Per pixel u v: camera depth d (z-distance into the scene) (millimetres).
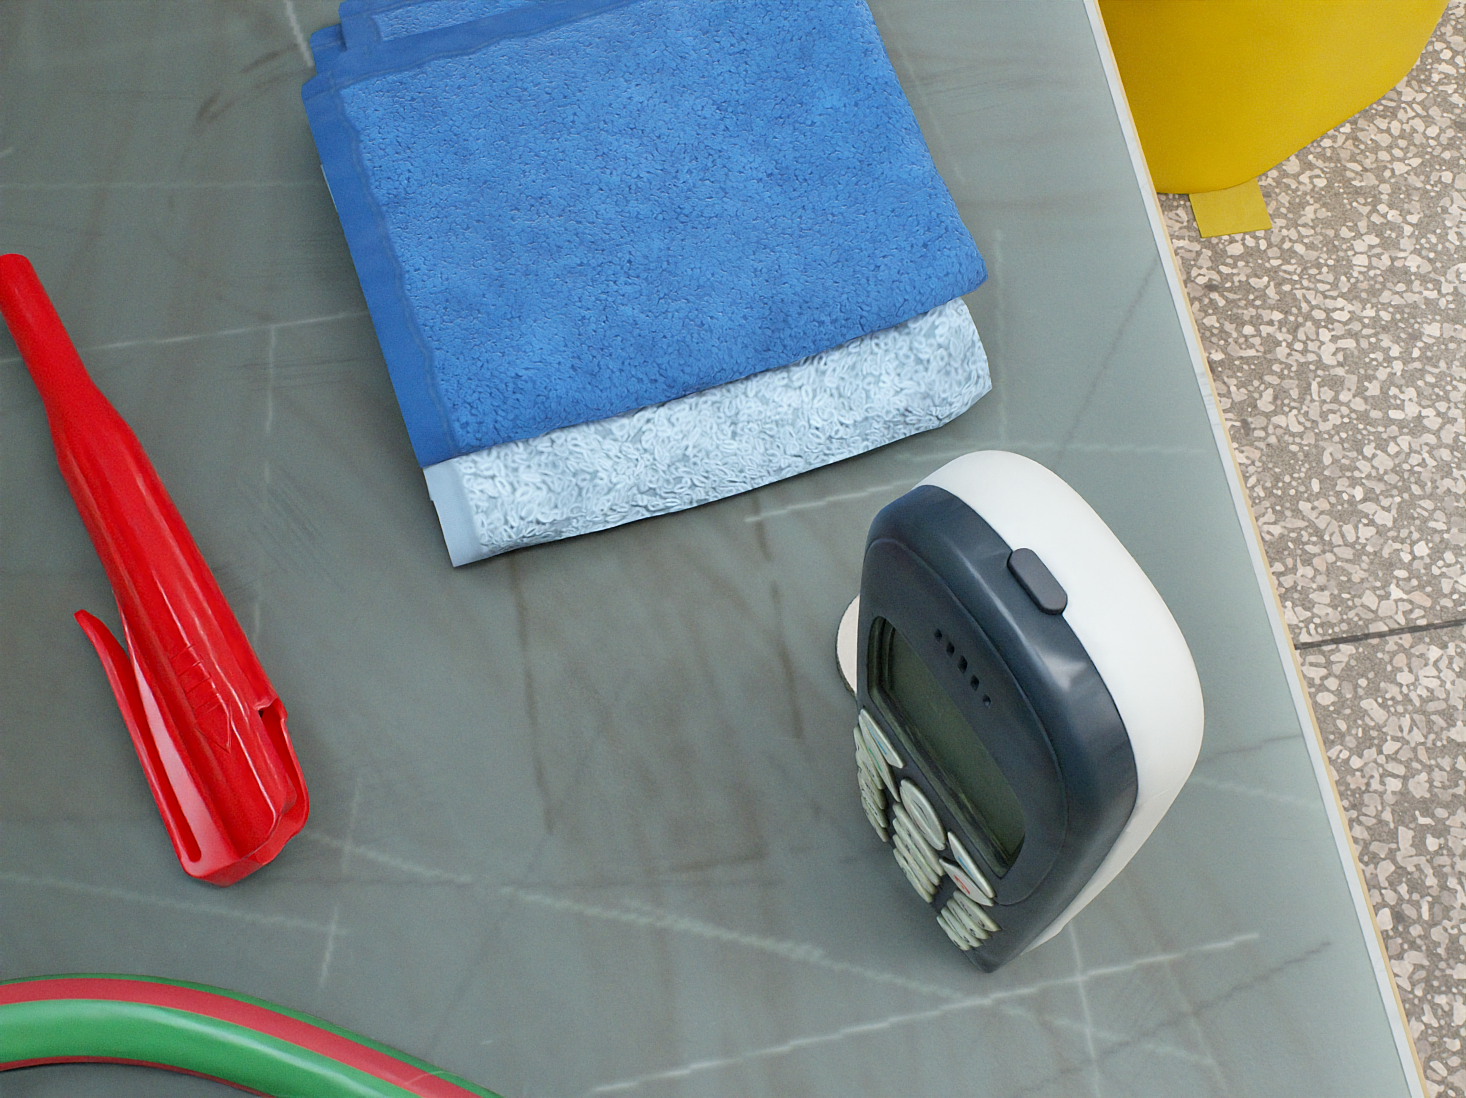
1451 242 1274
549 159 362
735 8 375
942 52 403
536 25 381
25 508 361
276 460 364
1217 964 318
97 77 406
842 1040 314
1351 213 1286
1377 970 319
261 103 402
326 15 412
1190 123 1216
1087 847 233
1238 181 1292
